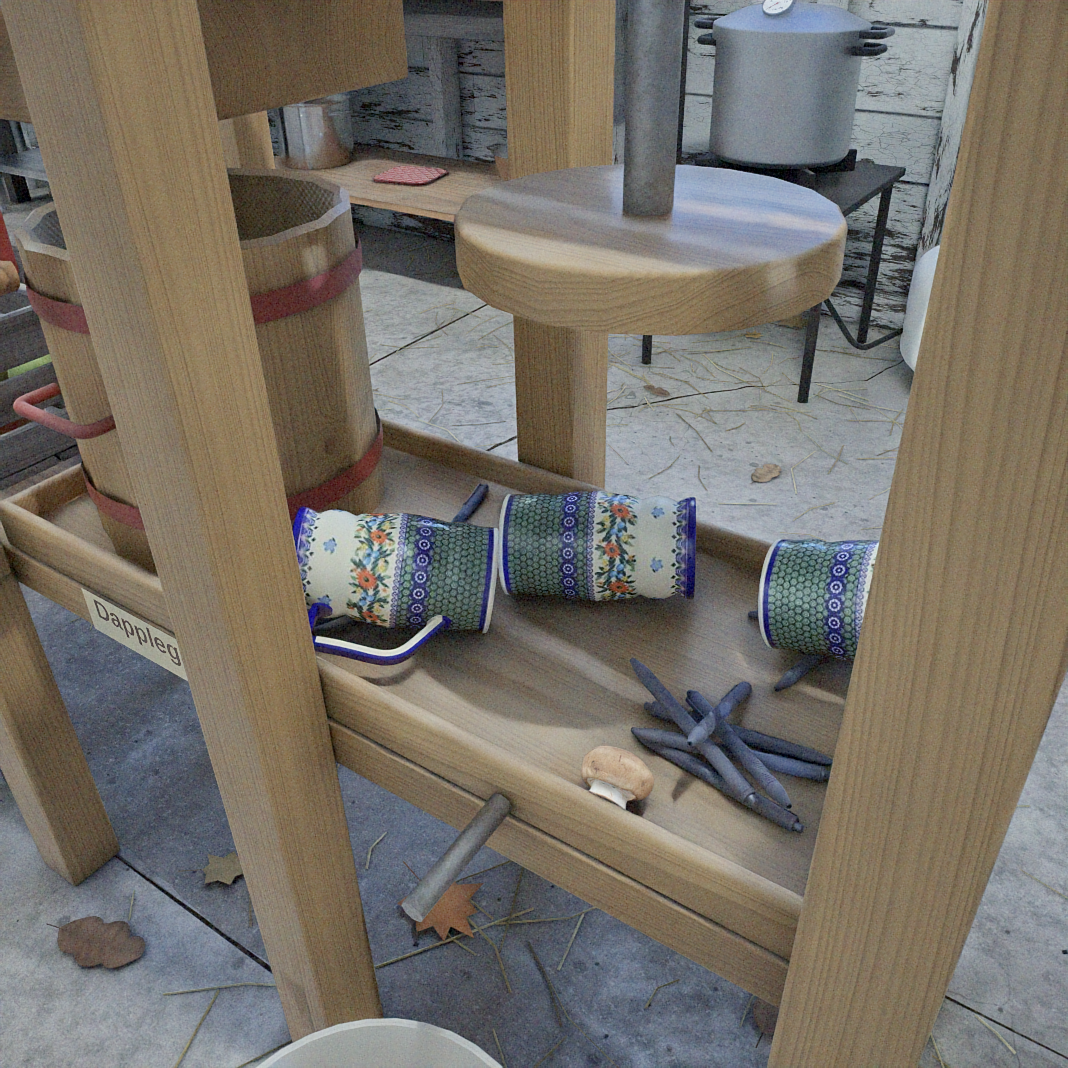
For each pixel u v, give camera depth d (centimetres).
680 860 61.5
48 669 109.0
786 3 204.4
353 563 77.3
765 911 59.1
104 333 57.2
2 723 106.3
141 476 62.7
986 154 27.0
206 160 53.5
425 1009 108.1
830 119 211.7
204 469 59.9
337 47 76.4
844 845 42.6
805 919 46.3
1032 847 124.4
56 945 115.1
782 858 64.1
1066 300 27.6
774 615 75.7
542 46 80.0
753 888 59.0
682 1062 102.7
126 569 87.9
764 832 65.9
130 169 49.9
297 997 93.0
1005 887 119.5
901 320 264.3
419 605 78.2
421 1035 80.9
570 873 68.8
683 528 81.1
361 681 74.8
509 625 84.9
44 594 100.4
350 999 94.3
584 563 81.6
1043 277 27.7
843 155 220.2
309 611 77.8
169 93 50.5
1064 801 130.4
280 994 95.5
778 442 215.3
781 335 265.7
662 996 108.8
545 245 55.5
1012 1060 101.9
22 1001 109.2
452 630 81.0
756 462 208.1
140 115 49.5
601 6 80.1
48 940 115.7
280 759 74.5
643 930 67.0
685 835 65.8
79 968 112.6
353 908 89.8
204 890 121.4
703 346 260.2
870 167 237.2
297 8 72.2
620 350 258.9
